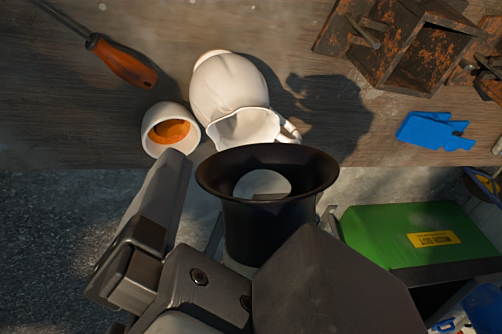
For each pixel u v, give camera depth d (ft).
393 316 0.285
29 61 1.338
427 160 2.457
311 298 0.257
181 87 1.578
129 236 0.335
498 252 8.311
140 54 1.437
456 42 1.573
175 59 1.491
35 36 1.293
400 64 1.779
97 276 0.349
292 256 0.302
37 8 1.243
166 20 1.386
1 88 1.369
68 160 1.642
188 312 0.277
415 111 2.109
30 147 1.550
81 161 1.665
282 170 0.571
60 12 1.269
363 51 1.597
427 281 7.155
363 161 2.265
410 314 0.304
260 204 0.452
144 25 1.374
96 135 1.604
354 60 1.635
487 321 7.539
